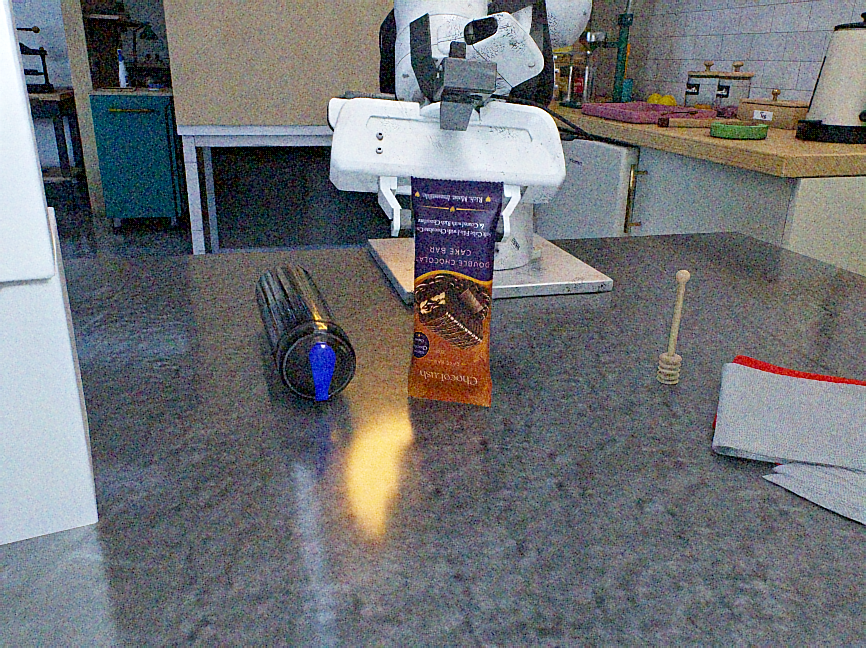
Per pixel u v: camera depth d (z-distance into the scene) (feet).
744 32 7.460
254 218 16.489
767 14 7.132
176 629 1.309
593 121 6.517
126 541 1.538
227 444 1.920
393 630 1.314
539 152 2.095
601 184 6.446
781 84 7.003
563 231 7.279
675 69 8.648
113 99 14.108
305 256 3.702
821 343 2.695
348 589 1.411
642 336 2.726
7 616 1.336
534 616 1.354
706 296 3.202
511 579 1.447
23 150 1.156
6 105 1.128
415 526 1.602
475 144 2.068
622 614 1.364
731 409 1.993
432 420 2.067
